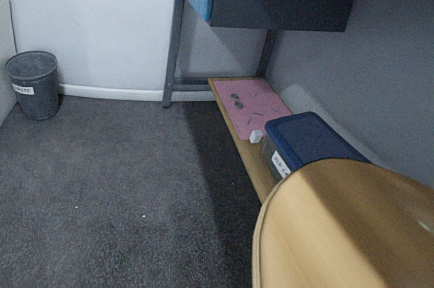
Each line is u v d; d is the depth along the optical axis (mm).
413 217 147
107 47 1084
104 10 1025
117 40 1076
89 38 1064
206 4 503
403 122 455
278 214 134
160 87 1177
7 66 881
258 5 509
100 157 782
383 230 136
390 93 477
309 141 495
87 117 1004
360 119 539
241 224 543
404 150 455
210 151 852
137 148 855
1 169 636
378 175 169
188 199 623
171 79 1071
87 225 517
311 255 118
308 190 151
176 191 655
